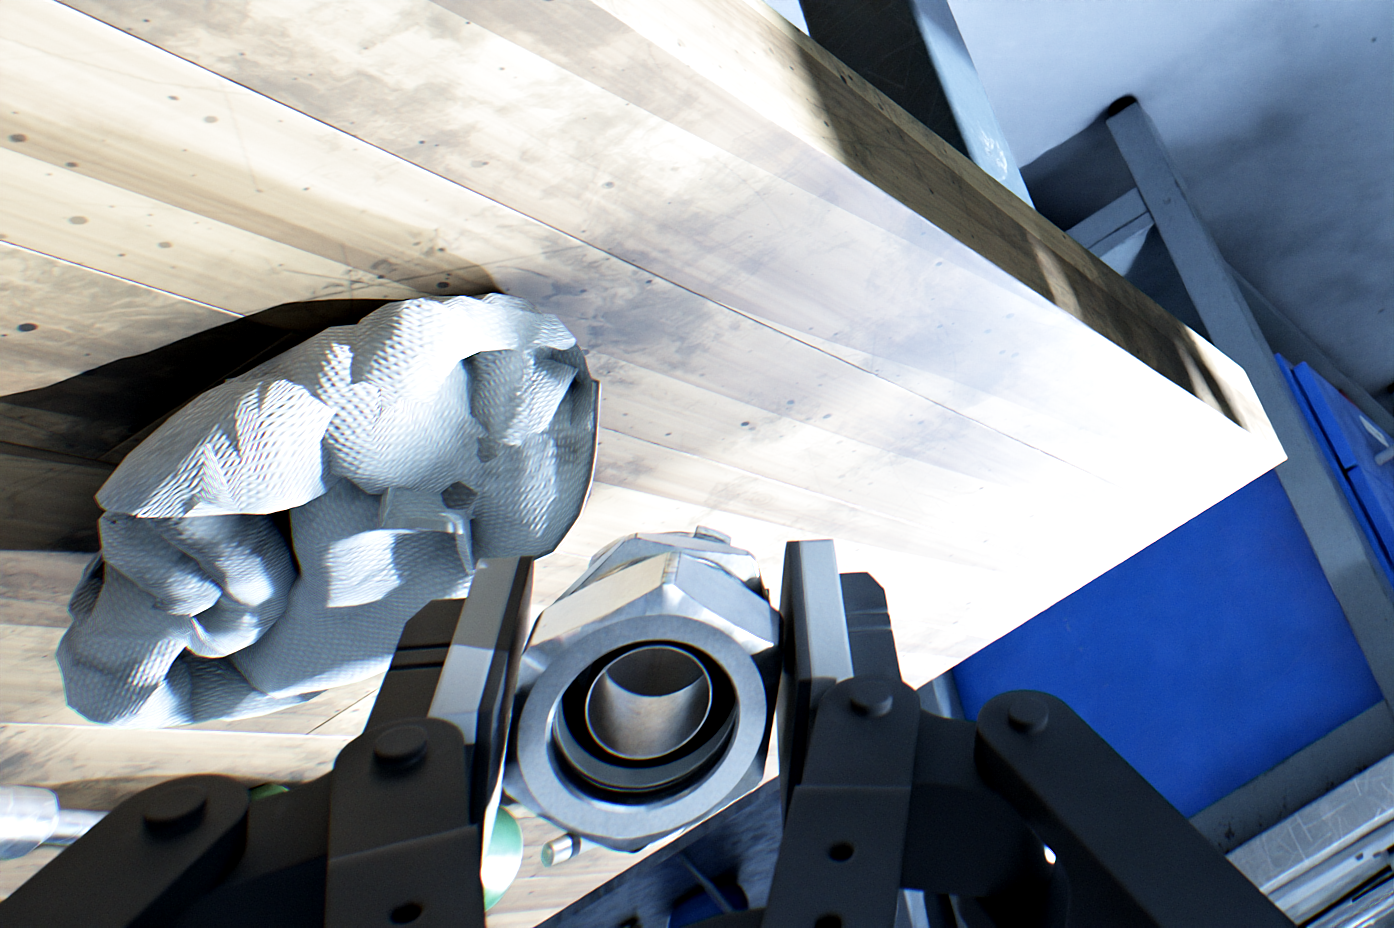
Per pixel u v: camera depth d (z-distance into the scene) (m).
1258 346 1.540
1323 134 2.076
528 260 0.252
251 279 0.227
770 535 0.373
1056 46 1.648
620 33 0.223
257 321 0.234
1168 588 1.503
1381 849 1.351
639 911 1.587
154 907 0.122
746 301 0.291
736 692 0.171
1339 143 2.118
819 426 0.342
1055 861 0.167
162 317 0.224
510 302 0.251
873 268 0.302
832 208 0.280
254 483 0.219
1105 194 1.934
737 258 0.279
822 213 0.280
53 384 0.225
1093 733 0.162
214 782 0.136
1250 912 0.138
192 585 0.232
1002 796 0.156
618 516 0.331
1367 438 1.700
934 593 0.453
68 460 0.239
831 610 0.182
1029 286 0.338
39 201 0.199
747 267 0.282
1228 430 0.461
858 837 0.134
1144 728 1.440
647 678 0.191
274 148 0.210
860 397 0.340
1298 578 1.459
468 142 0.226
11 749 0.293
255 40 0.195
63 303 0.214
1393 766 1.259
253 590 0.237
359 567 0.240
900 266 0.306
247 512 0.219
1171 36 1.732
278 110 0.205
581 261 0.259
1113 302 0.405
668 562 0.174
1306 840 1.255
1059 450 0.414
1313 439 1.495
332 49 0.201
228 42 0.193
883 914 0.125
